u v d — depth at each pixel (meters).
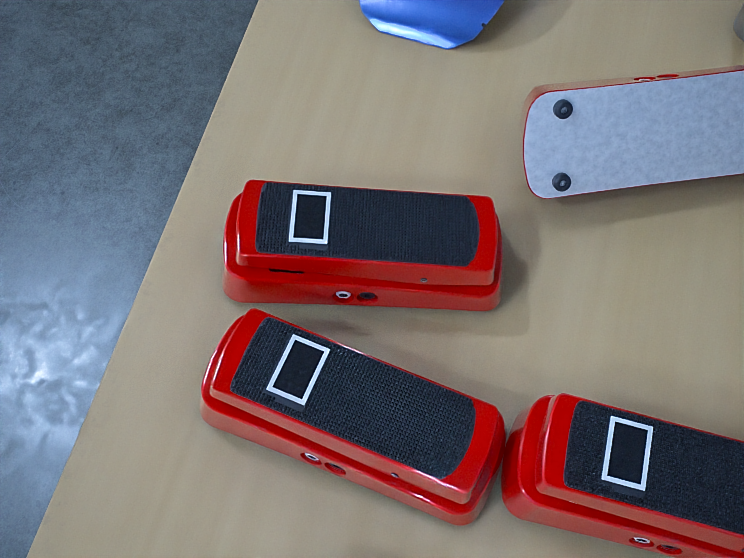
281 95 0.648
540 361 0.560
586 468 0.477
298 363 0.505
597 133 0.570
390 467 0.492
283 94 0.648
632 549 0.511
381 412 0.497
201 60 1.800
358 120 0.638
